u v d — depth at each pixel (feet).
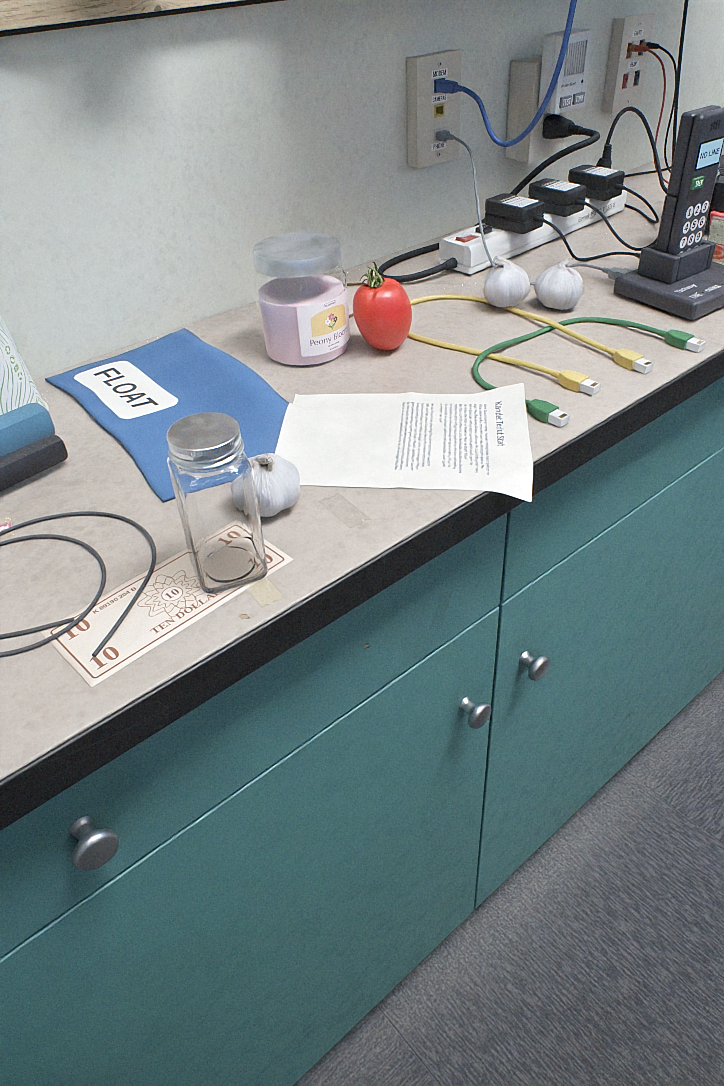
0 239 2.270
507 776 3.236
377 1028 3.700
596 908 4.090
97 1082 2.204
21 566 1.780
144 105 2.358
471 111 3.208
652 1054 3.566
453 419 2.191
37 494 2.002
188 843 1.950
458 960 3.921
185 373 2.389
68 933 1.802
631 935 3.976
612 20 3.498
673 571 3.405
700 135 2.432
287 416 2.128
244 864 2.176
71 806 1.612
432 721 2.534
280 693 1.909
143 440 2.153
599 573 2.872
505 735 3.009
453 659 2.427
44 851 1.621
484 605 2.395
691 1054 3.559
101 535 1.856
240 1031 2.677
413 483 1.959
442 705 2.527
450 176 3.298
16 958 1.722
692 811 4.493
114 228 2.472
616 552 2.885
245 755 1.934
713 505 3.346
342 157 2.904
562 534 2.520
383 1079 3.538
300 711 2.003
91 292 2.519
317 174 2.867
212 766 1.866
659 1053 3.568
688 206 2.576
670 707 4.477
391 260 3.129
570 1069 3.535
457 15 2.944
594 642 3.173
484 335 2.609
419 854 2.999
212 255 2.741
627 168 4.079
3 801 1.353
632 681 3.762
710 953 3.891
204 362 2.365
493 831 3.446
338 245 2.356
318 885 2.546
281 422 2.118
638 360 2.355
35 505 1.965
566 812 4.074
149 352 2.538
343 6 2.629
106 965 1.963
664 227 2.651
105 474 2.060
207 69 2.431
